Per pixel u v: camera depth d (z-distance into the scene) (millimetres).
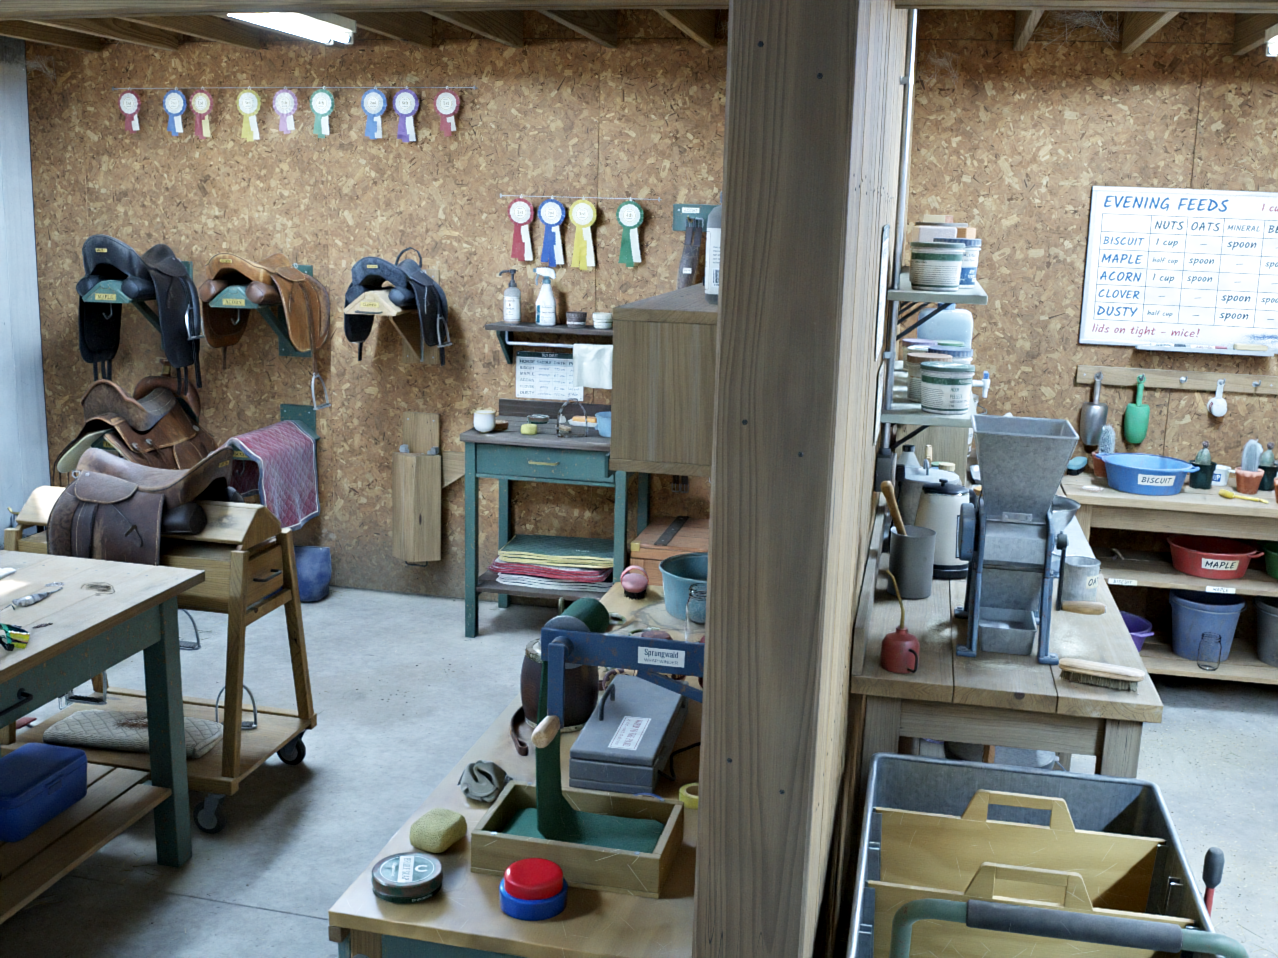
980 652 2681
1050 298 4966
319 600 5696
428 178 5419
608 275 5332
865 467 2557
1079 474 4921
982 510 2690
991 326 5036
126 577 3235
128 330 5874
